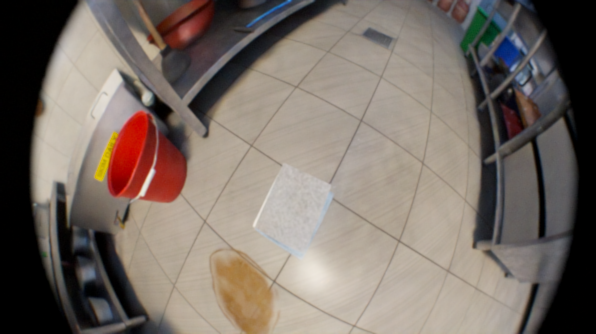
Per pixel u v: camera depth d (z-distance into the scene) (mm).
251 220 480
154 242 443
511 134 344
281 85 635
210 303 394
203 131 534
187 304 383
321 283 424
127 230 446
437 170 521
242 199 499
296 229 464
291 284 424
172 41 398
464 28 1222
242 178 520
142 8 159
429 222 465
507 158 344
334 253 450
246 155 543
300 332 374
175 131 586
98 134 234
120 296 327
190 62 433
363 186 508
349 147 548
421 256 432
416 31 875
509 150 326
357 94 619
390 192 500
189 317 367
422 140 559
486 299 314
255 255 449
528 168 199
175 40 403
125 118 336
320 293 415
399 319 369
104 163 290
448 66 752
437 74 703
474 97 678
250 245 458
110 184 265
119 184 309
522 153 242
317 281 426
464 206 474
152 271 406
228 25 514
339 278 427
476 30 598
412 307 378
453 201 482
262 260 445
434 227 458
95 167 249
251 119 586
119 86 256
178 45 439
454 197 486
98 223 282
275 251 454
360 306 397
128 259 404
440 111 610
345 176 518
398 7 1051
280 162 534
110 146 303
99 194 284
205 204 493
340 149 546
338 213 485
